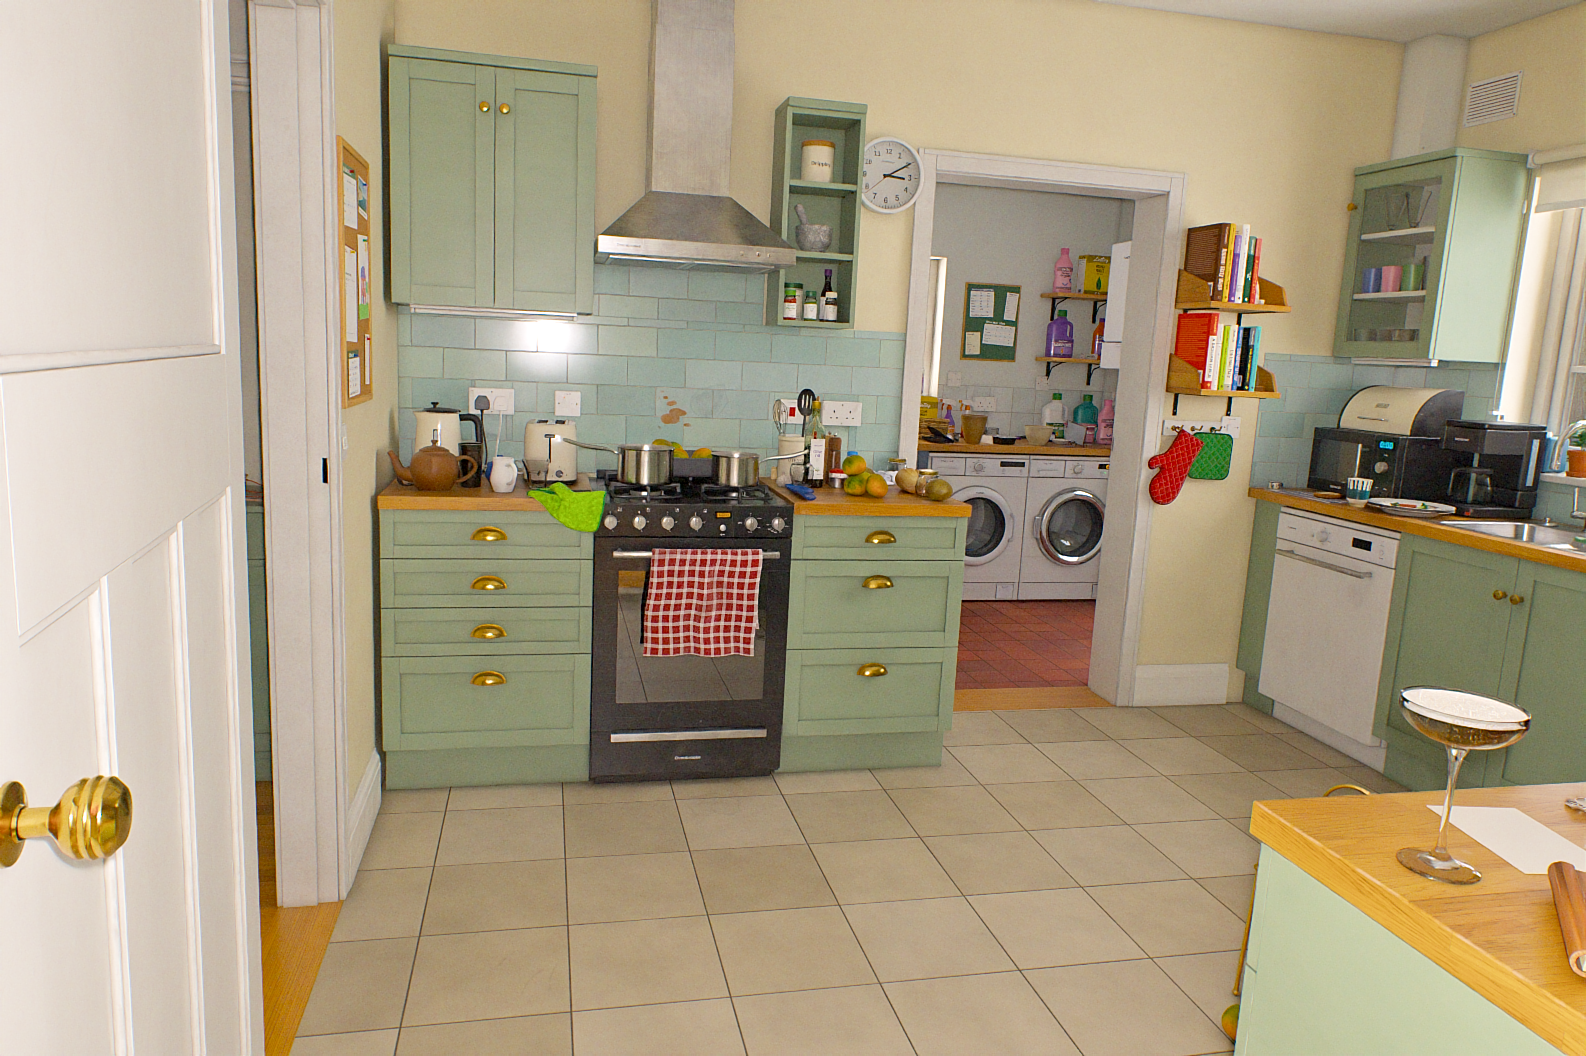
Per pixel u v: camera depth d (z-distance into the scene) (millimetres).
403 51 3038
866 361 3836
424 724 3117
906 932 2543
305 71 2237
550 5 3407
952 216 6212
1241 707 4374
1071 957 2471
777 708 3323
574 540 3124
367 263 2791
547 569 3113
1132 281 4210
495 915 2528
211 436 1263
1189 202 4018
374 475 3026
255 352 3386
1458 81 4031
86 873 855
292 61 2218
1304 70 4032
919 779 3465
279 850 2494
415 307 3225
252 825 1521
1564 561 2959
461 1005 2183
